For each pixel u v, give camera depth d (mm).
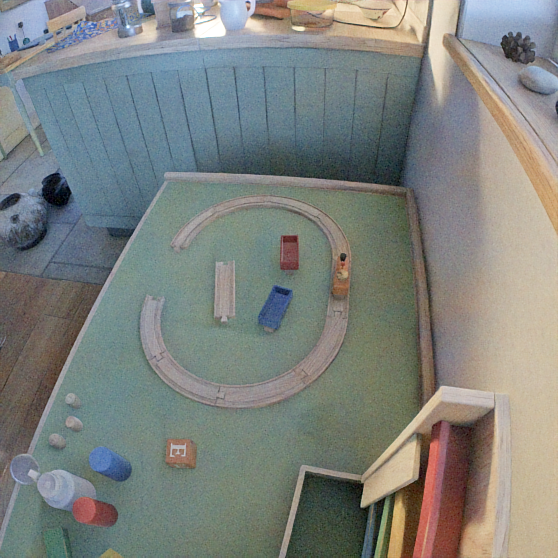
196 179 1004
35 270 1604
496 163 422
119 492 504
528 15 473
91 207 1501
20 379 1231
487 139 450
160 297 741
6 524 449
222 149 1186
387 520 309
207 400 598
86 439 560
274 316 678
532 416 283
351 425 567
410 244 817
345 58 880
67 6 2402
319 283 757
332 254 796
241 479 520
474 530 185
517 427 306
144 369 647
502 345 374
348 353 652
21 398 1179
